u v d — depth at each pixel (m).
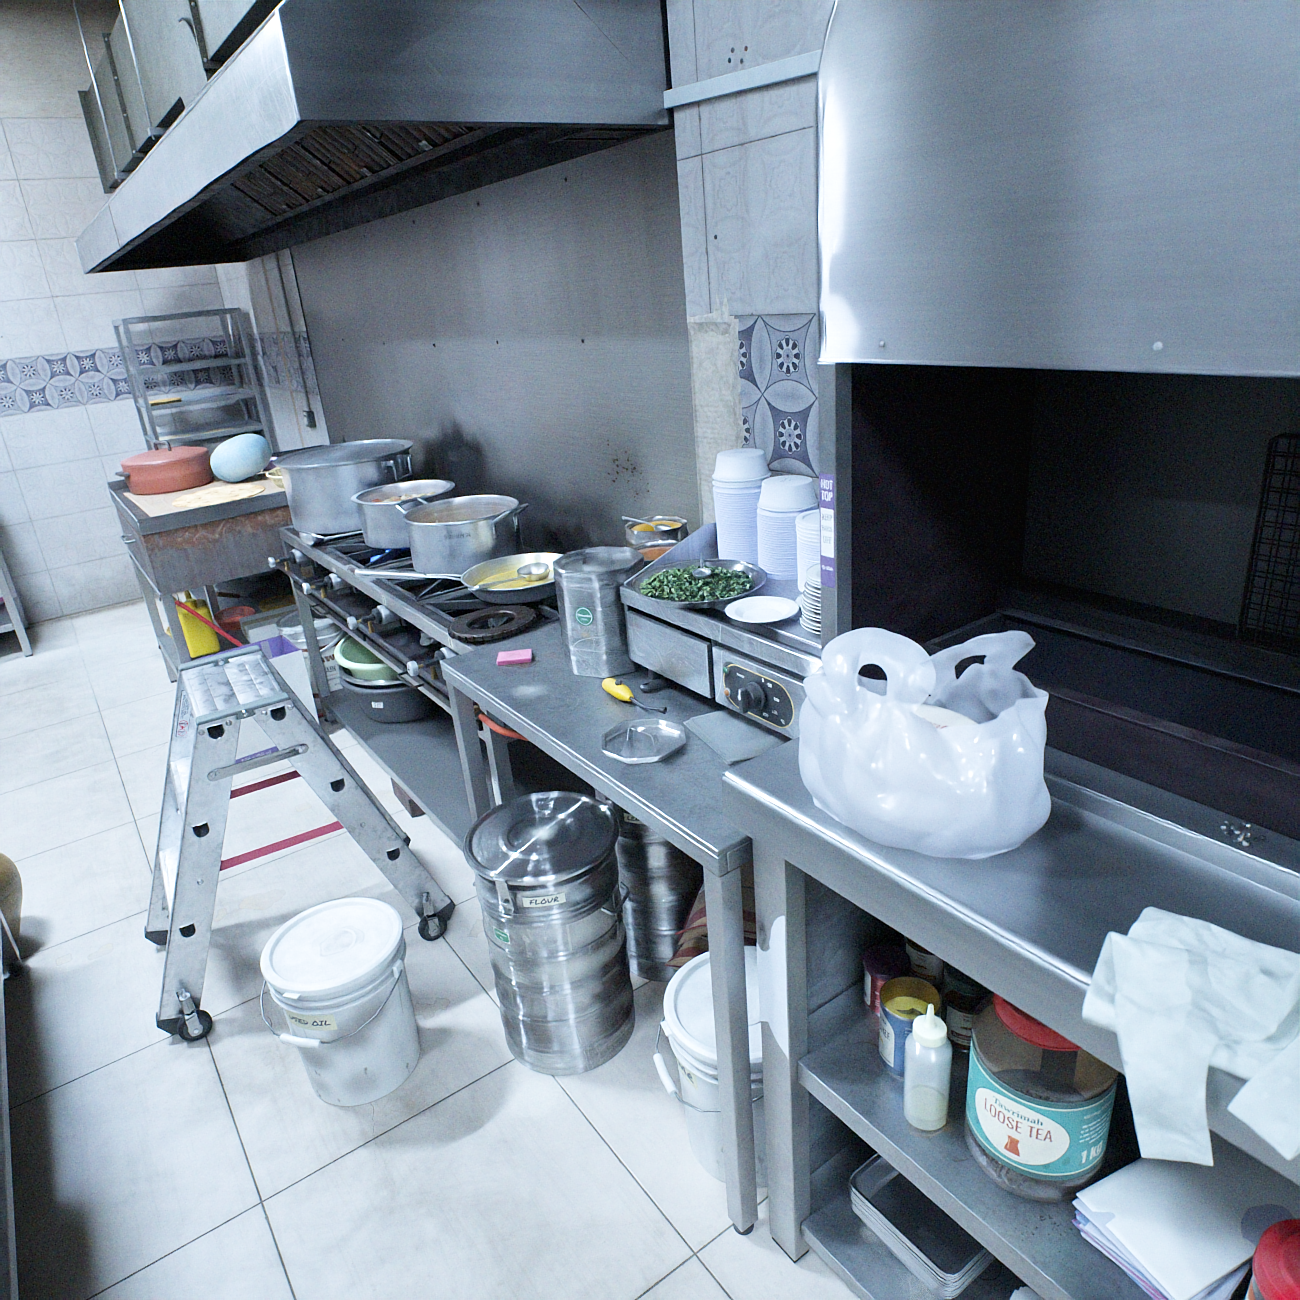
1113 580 1.330
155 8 3.121
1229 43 0.667
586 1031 1.922
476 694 1.880
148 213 2.639
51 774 3.502
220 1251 1.639
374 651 2.825
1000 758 0.972
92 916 2.625
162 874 2.294
